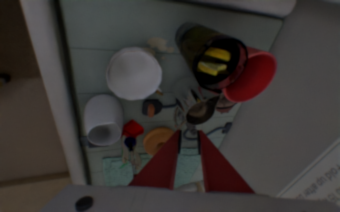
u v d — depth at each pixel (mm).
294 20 420
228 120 548
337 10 342
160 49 341
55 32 258
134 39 316
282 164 466
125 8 282
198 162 647
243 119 593
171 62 366
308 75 396
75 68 318
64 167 1653
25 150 1404
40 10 230
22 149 1389
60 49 280
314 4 379
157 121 461
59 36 277
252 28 371
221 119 535
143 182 101
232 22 349
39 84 1118
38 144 1404
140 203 65
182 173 664
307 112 402
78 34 286
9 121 1214
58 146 1476
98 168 512
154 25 311
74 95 363
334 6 346
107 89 362
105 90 362
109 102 334
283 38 448
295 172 434
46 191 1534
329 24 355
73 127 367
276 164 483
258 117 533
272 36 398
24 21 900
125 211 61
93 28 286
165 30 322
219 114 517
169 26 319
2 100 1113
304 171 414
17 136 1304
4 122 1207
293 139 435
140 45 326
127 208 63
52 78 288
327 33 359
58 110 327
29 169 1541
